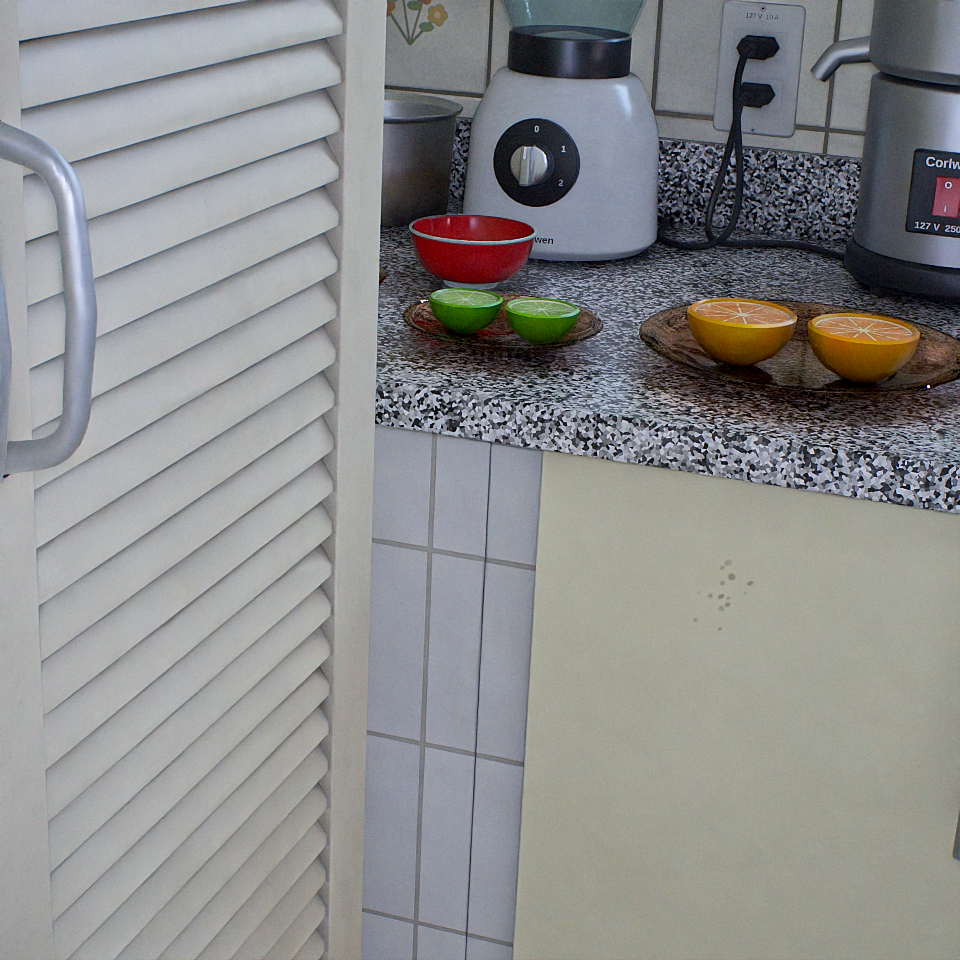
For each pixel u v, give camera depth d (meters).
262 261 0.964
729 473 1.155
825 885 1.249
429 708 1.333
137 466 0.853
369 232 1.066
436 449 1.268
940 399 1.236
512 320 1.279
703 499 1.194
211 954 1.024
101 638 0.851
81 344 0.696
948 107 1.413
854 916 1.249
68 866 0.856
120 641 0.861
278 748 1.079
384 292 1.438
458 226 1.506
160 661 0.904
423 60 1.788
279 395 0.989
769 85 1.678
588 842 1.301
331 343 1.052
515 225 1.494
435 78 1.789
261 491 0.986
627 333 1.357
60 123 0.753
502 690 1.308
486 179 1.554
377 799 1.372
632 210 1.551
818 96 1.674
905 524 1.154
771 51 1.655
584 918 1.321
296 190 0.970
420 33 1.780
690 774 1.258
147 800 0.921
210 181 0.894
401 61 1.795
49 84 0.732
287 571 1.054
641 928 1.308
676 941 1.302
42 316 0.765
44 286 0.752
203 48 0.850
